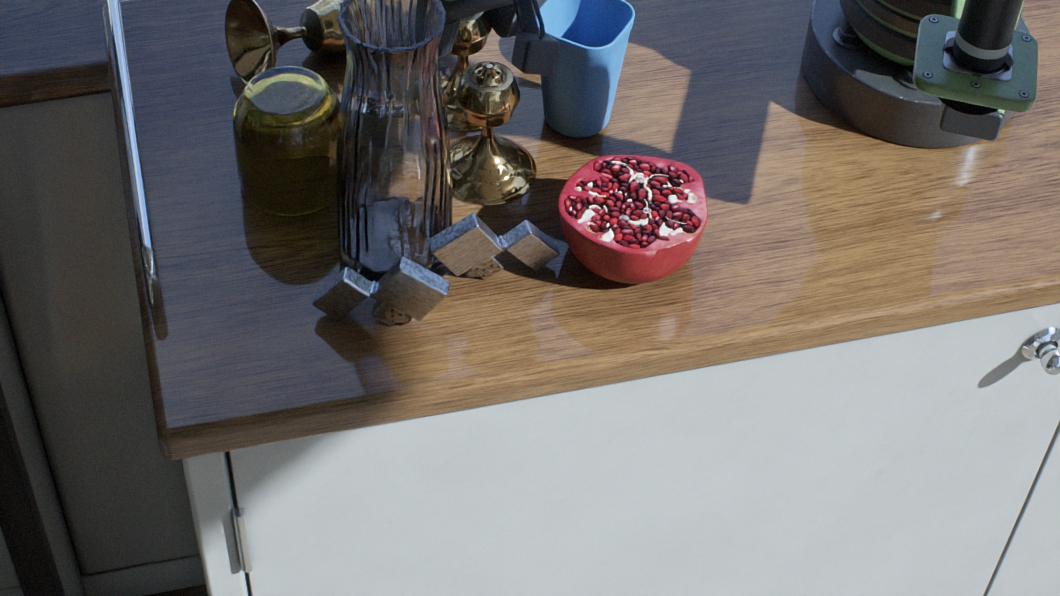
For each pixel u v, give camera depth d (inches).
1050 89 54.29
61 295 63.38
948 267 48.73
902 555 59.21
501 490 49.68
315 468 46.54
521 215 48.97
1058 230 50.04
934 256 48.98
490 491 49.57
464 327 46.07
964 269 48.72
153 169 49.26
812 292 47.74
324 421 44.22
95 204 60.58
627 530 53.11
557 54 44.81
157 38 53.09
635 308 46.92
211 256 47.16
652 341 46.17
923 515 57.55
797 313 47.18
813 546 57.01
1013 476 57.33
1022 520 59.82
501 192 49.19
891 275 48.37
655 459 50.66
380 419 44.78
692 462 51.31
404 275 44.29
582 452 49.38
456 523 50.30
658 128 51.78
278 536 48.39
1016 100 34.04
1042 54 55.44
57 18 57.08
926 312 47.94
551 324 46.34
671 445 50.35
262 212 48.40
